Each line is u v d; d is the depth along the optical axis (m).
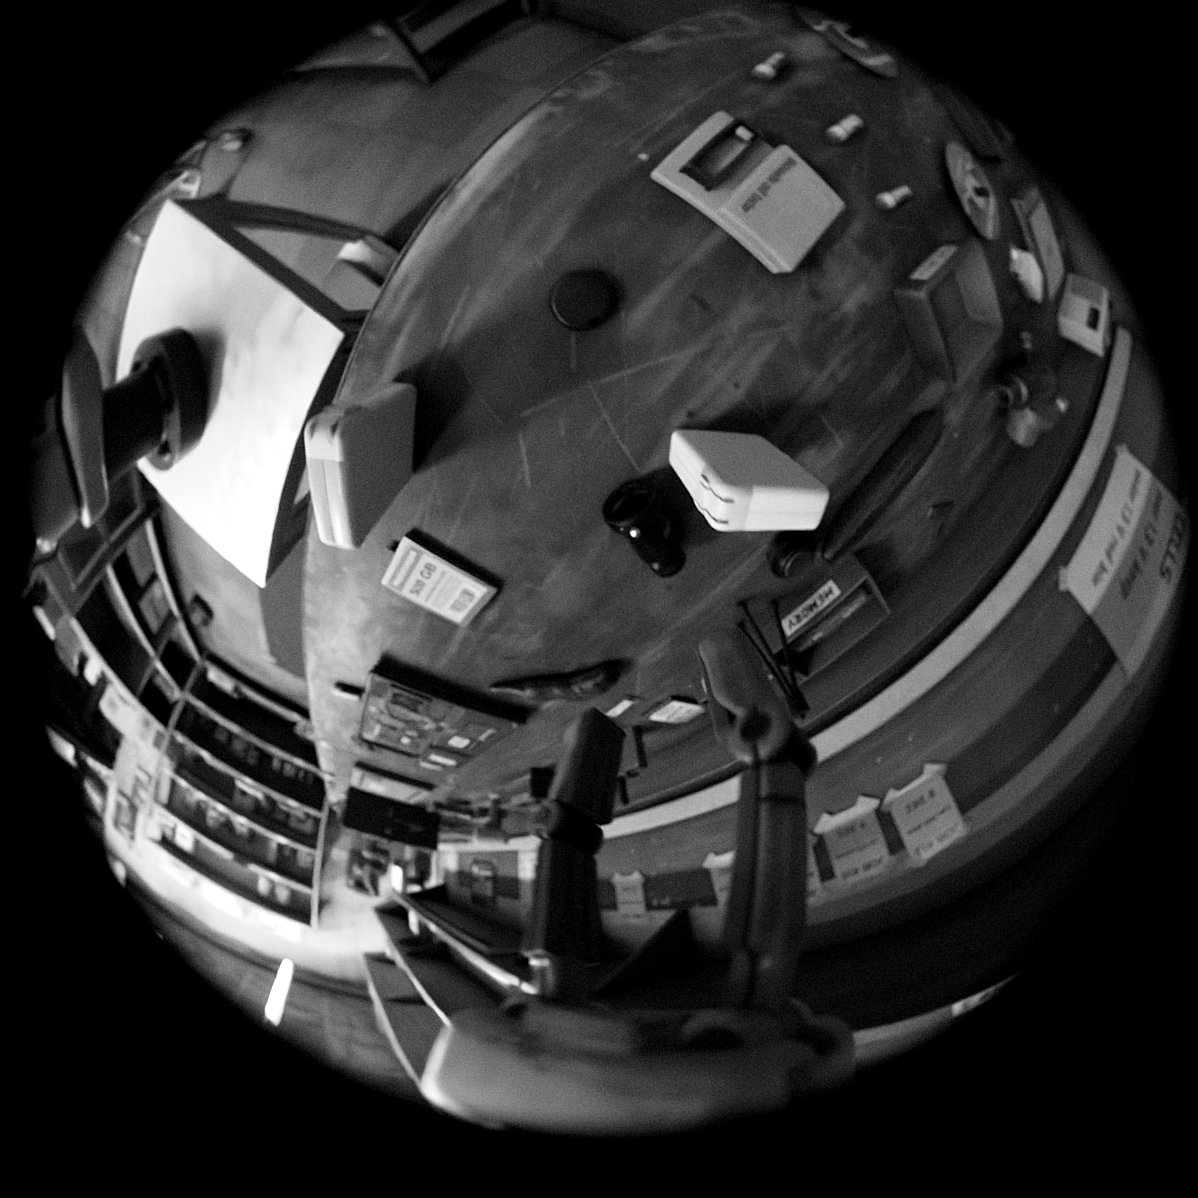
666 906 0.414
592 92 0.068
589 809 0.069
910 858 0.192
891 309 0.167
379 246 0.443
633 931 0.412
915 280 0.131
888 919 0.149
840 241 0.137
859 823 0.287
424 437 0.212
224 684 1.415
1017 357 0.162
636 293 0.171
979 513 0.303
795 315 0.180
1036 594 0.200
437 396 0.196
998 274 0.102
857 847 0.265
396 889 1.149
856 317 0.176
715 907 0.354
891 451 0.241
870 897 0.196
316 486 0.126
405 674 0.377
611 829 0.607
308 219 0.225
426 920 0.545
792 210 0.113
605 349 0.193
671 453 0.233
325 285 0.397
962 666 0.277
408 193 0.433
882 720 0.334
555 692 0.389
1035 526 0.219
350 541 0.149
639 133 0.095
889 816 0.260
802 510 0.168
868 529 0.261
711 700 0.066
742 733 0.051
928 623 0.335
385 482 0.177
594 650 0.379
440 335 0.171
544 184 0.118
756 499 0.161
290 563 1.087
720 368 0.206
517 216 0.130
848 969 0.097
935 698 0.294
